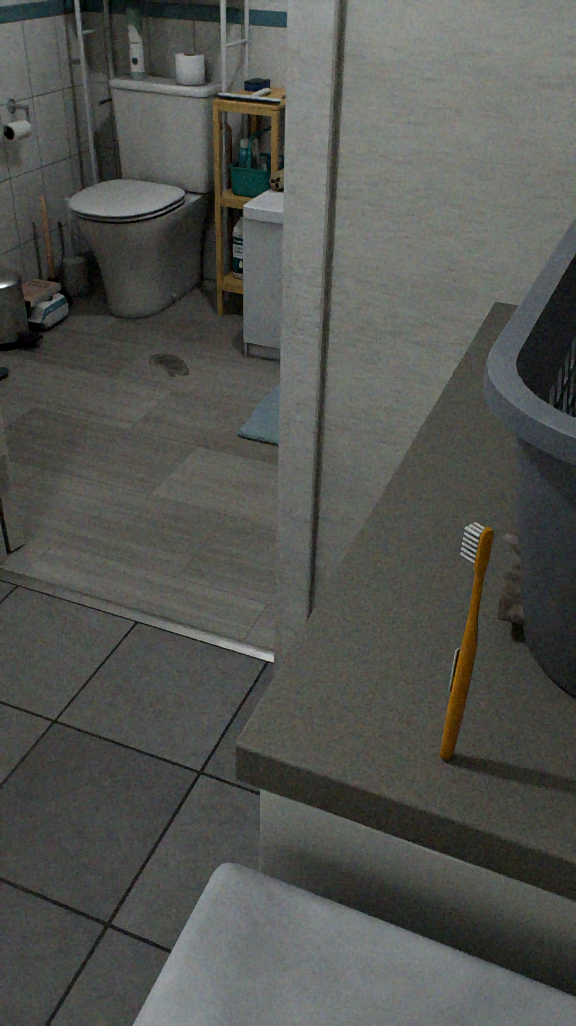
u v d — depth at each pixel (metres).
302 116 1.257
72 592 2.131
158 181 3.605
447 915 0.613
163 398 2.986
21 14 3.201
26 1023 1.322
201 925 0.558
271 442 2.745
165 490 2.518
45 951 1.411
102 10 3.509
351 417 1.503
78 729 1.784
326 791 0.593
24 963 1.394
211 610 2.095
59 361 3.202
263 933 0.555
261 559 2.263
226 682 1.902
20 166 3.376
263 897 0.575
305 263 1.369
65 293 3.611
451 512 0.844
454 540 0.806
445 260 1.303
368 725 0.621
